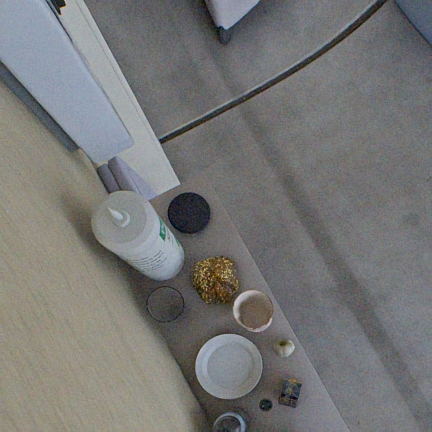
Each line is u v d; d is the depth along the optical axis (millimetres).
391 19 1836
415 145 1796
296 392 722
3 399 259
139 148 1410
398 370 1713
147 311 761
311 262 1754
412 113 1807
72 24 1039
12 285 344
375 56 1827
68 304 431
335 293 1742
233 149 1797
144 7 1841
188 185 797
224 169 1790
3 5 654
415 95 1813
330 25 1837
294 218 1770
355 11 1839
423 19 1789
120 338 533
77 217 645
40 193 544
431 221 1767
